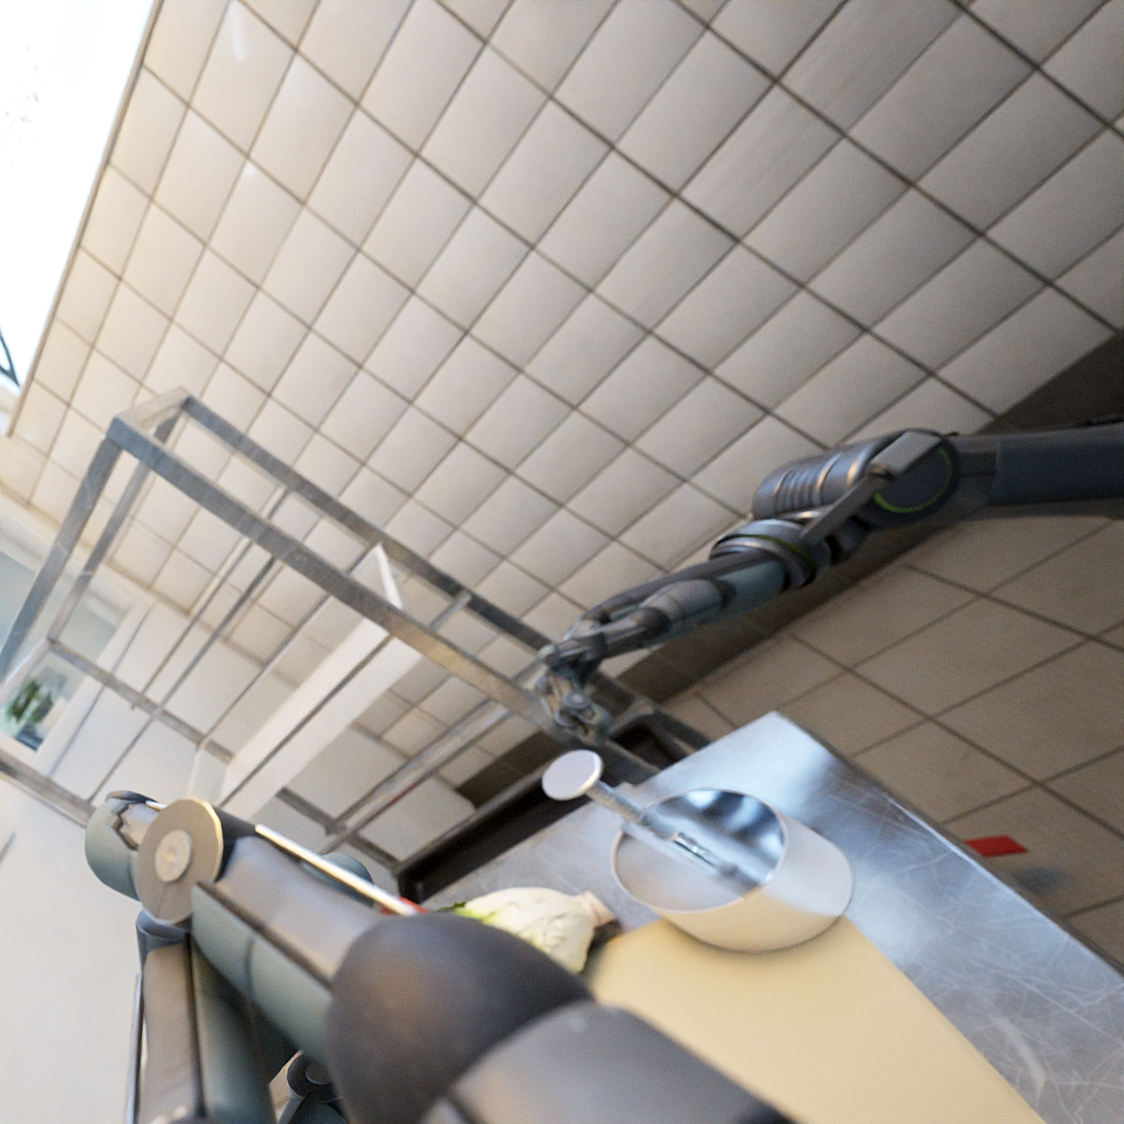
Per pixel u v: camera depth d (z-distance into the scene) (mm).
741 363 1398
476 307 1433
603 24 1225
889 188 1252
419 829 1744
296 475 987
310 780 1627
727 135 1257
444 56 1279
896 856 458
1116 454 528
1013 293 1286
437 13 1257
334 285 1466
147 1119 77
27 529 1796
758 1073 452
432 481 1611
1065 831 1073
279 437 1637
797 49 1198
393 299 1456
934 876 438
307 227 1431
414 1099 56
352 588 684
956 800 1194
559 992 58
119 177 1469
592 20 1225
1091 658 1168
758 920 469
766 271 1328
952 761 1229
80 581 1170
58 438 1774
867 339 1349
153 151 1434
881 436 519
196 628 1938
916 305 1315
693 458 1488
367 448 1606
